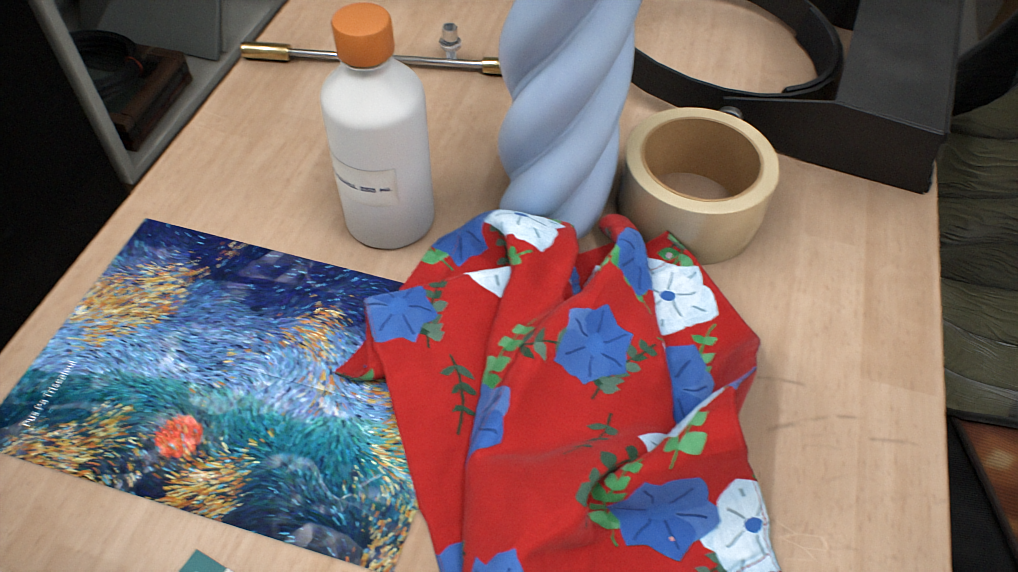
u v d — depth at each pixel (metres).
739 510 0.388
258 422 0.434
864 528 0.405
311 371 0.454
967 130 0.698
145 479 0.413
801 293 0.496
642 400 0.428
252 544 0.395
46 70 1.143
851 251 0.517
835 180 0.556
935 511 0.411
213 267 0.499
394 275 0.499
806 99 0.577
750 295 0.494
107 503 0.406
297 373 0.453
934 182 0.557
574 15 0.388
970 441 0.743
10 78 1.087
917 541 0.402
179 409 0.438
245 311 0.479
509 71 0.441
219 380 0.450
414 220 0.498
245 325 0.473
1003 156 0.690
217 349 0.462
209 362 0.457
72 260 1.288
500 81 0.615
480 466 0.395
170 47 1.562
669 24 0.664
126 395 0.443
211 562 0.388
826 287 0.499
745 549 0.390
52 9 1.118
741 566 0.388
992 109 0.676
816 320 0.483
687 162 0.551
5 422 0.432
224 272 0.496
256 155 0.561
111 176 1.330
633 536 0.390
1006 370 0.792
